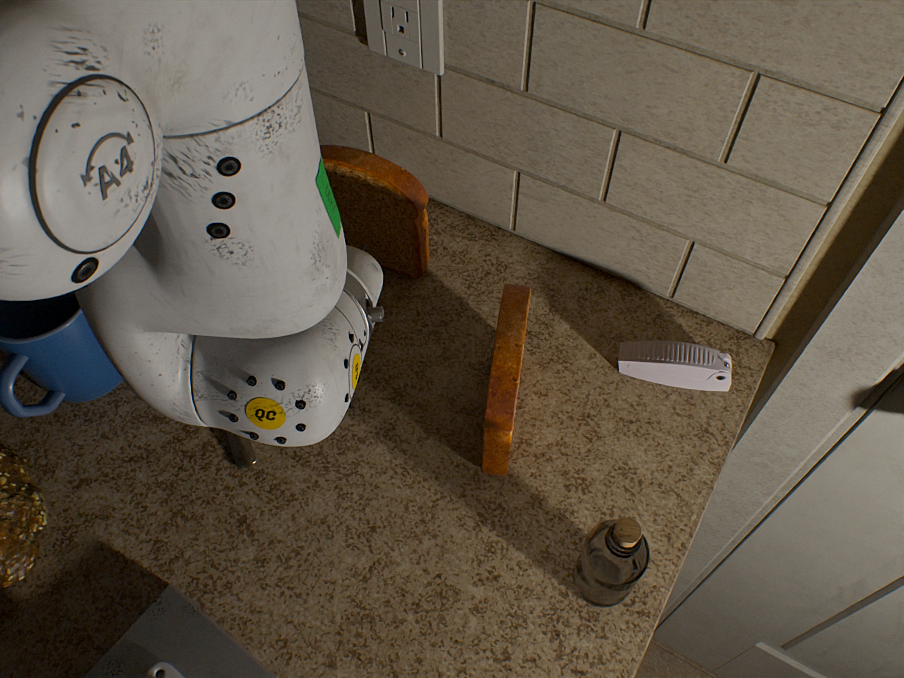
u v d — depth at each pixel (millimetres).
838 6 387
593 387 583
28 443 565
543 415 570
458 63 557
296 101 259
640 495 532
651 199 555
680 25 442
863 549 765
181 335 379
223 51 217
